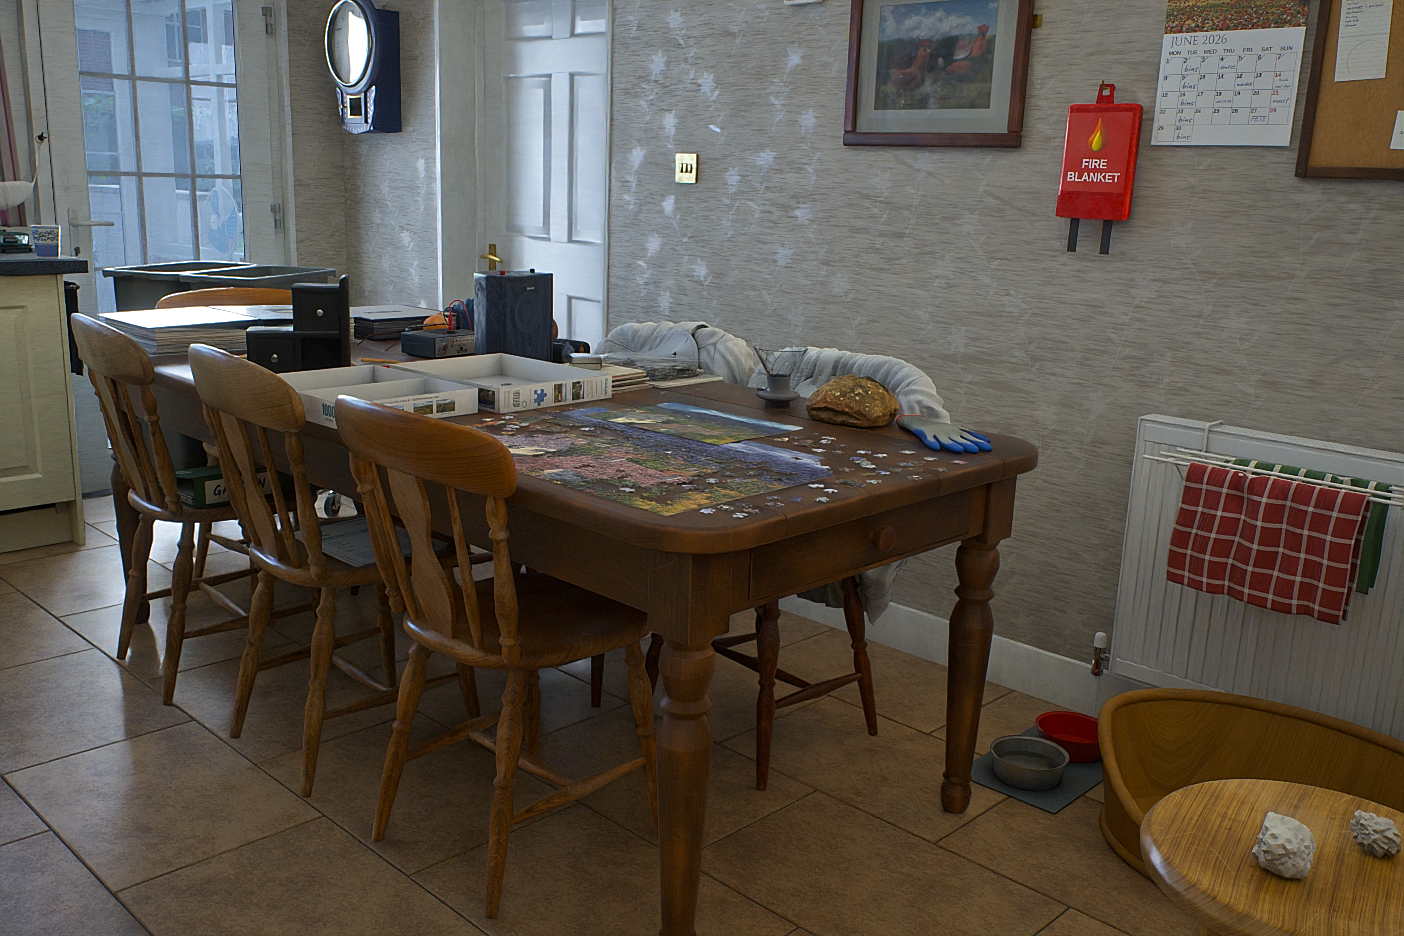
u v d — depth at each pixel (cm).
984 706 302.3
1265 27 249.8
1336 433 252.4
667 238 378.5
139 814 238.4
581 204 432.4
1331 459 244.1
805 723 289.2
